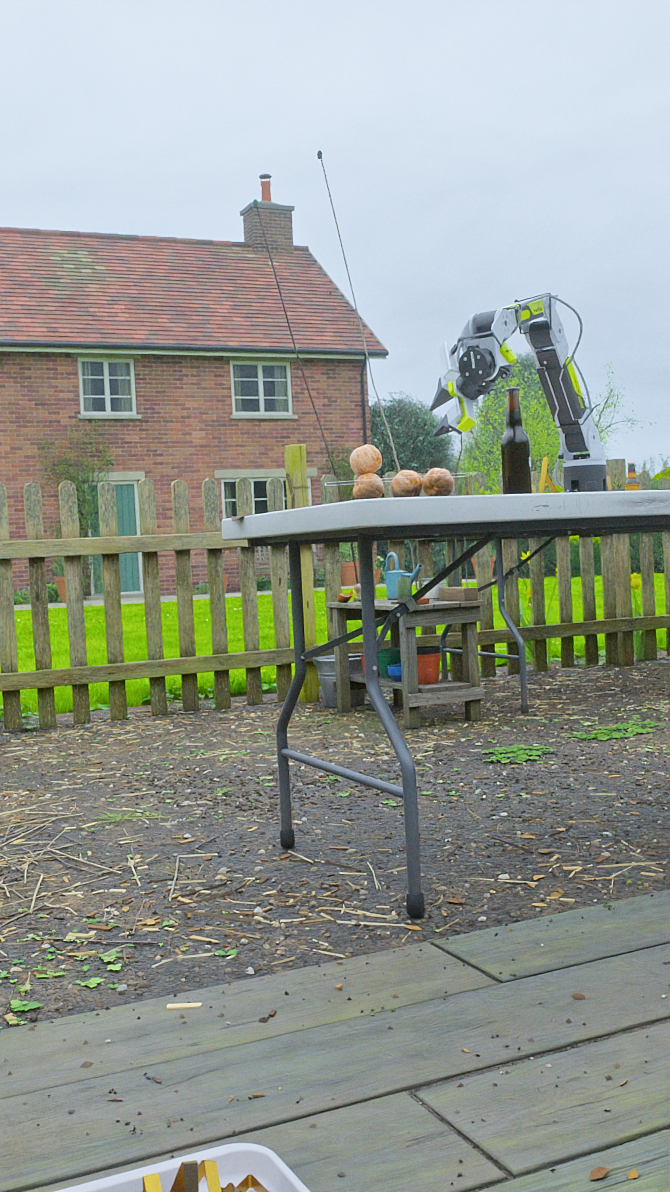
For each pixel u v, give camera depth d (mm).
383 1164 1244
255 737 4299
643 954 1837
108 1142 1321
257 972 1863
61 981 1850
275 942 2002
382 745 3946
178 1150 1306
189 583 4958
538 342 2444
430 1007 1671
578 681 5455
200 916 2164
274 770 3598
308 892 2292
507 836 2639
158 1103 1413
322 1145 1291
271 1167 1210
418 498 2004
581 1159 1232
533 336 2441
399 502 1987
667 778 3180
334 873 2414
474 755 3695
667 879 2247
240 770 3644
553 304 2414
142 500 4860
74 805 3216
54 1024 1677
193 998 1754
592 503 2156
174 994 1766
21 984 1838
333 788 3286
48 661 4697
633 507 2195
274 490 5126
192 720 4833
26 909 2240
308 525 2177
